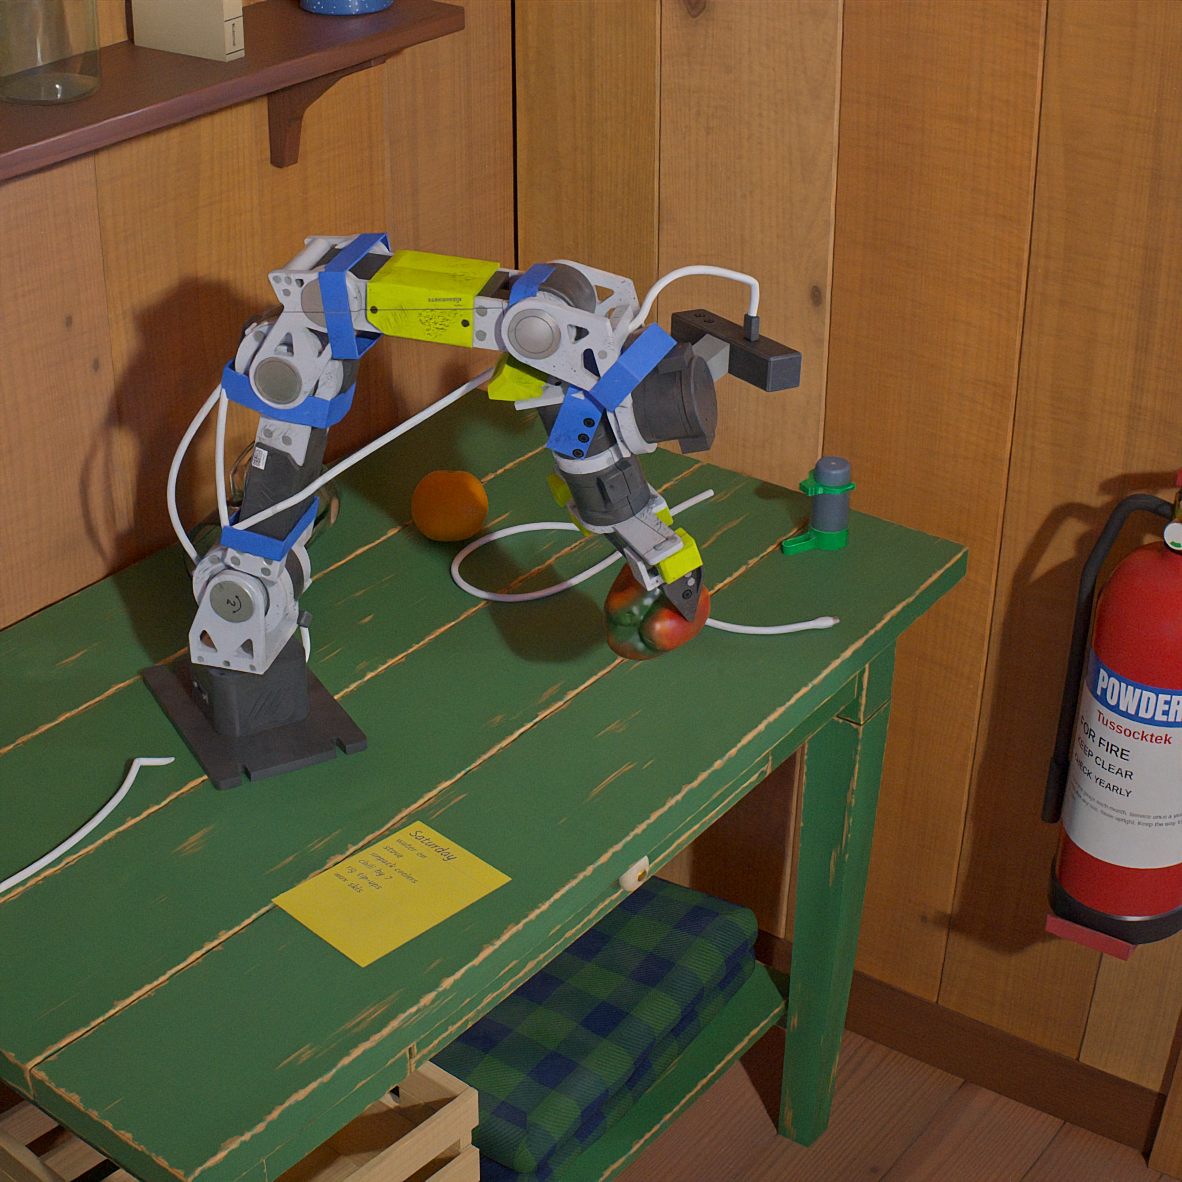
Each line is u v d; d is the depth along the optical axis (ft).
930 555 5.928
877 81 6.105
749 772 5.512
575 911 4.580
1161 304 5.678
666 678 5.356
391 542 6.106
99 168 5.657
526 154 7.126
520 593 5.802
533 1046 6.027
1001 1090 6.921
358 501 6.362
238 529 4.861
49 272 5.594
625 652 4.738
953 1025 6.988
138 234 5.829
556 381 4.560
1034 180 5.858
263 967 4.271
